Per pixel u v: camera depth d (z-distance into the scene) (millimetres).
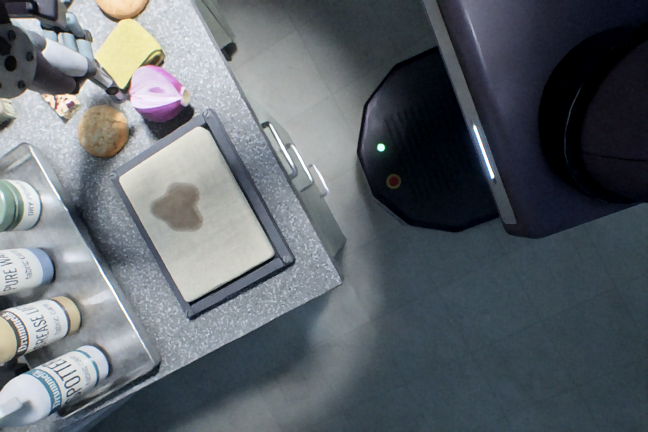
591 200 335
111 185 505
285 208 476
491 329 1332
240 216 449
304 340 1429
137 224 486
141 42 453
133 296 516
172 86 430
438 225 1078
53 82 340
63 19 250
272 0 1329
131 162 479
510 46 333
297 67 1339
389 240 1351
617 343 1279
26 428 559
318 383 1438
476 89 348
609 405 1301
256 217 476
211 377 1496
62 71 339
